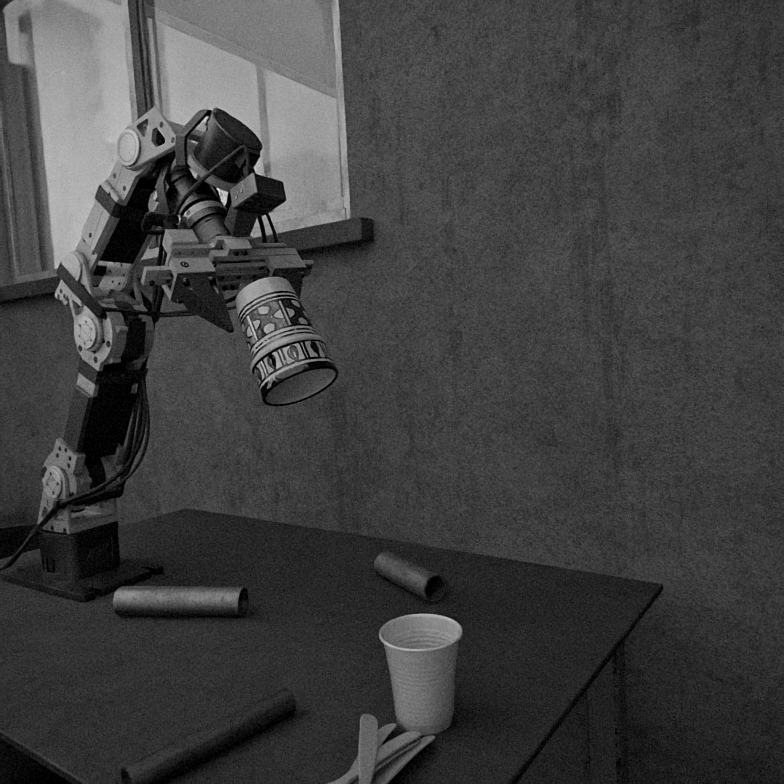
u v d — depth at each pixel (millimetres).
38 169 1996
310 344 657
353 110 1128
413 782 476
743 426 822
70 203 2080
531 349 976
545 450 976
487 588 838
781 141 775
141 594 801
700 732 884
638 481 902
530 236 962
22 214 1925
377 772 477
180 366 1463
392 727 527
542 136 940
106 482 899
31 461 1891
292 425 1278
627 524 916
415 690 524
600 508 936
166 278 678
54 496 921
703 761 885
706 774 884
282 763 506
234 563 993
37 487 1884
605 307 908
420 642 579
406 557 977
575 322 934
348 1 1115
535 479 990
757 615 832
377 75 1094
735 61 796
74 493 913
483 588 839
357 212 1142
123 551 1089
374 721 514
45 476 929
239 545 1085
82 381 881
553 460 971
